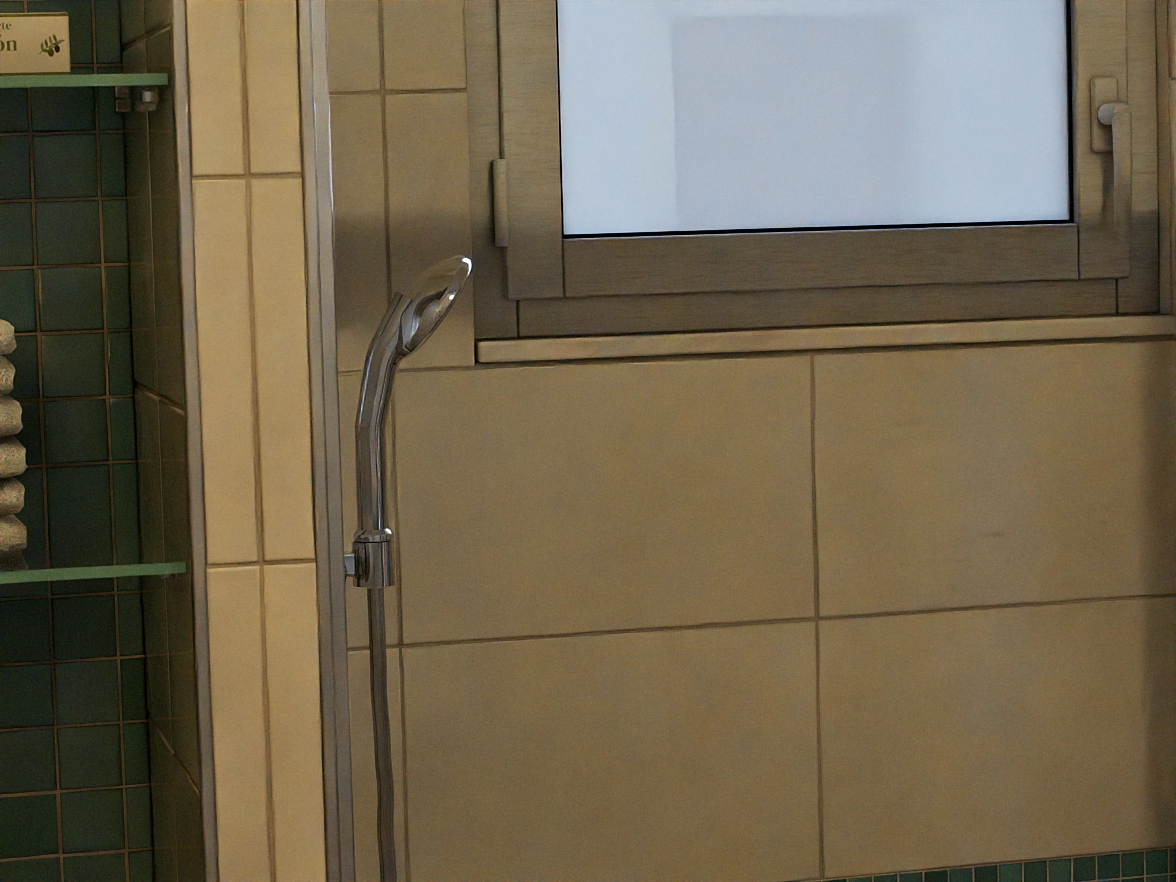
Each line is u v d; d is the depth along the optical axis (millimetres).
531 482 2724
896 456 2813
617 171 2759
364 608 2693
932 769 2847
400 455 2691
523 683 2737
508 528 2722
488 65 2714
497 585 2723
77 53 2206
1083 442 2861
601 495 2742
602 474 2741
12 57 1970
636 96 2758
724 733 2790
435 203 2682
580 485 2736
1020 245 2852
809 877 2823
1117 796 2899
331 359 1955
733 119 2784
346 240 2664
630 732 2766
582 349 2717
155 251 2051
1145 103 2882
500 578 2723
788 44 2792
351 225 2664
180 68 1894
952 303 2846
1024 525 2852
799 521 2793
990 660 2853
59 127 2207
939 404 2820
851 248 2808
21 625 2228
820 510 2797
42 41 1974
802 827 2817
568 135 2744
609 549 2748
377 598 2387
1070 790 2885
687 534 2766
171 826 2133
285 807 1949
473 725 2727
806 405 2786
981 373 2829
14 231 2205
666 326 2776
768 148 2795
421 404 2692
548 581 2735
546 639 2739
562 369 2723
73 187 2214
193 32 1895
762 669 2795
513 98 2714
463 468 2707
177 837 2093
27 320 2212
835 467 2798
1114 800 2898
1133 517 2880
